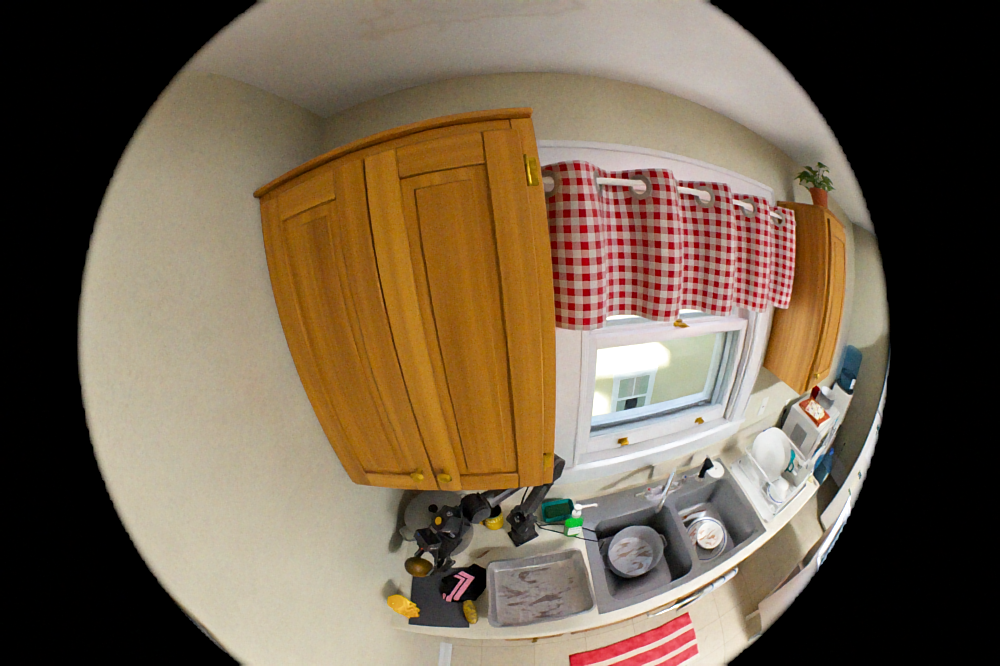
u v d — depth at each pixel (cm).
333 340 44.6
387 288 40.7
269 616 15.5
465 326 42.7
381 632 42.7
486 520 88.3
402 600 50.9
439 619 52.9
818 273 35.8
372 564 57.5
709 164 50.3
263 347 40.4
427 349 44.7
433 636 71.0
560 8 18.9
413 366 45.5
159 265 15.3
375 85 44.1
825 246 28.3
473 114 30.2
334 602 34.6
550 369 47.0
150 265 13.4
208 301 26.7
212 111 14.4
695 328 77.5
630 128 51.6
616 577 68.8
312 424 52.5
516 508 82.7
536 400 47.1
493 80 49.0
